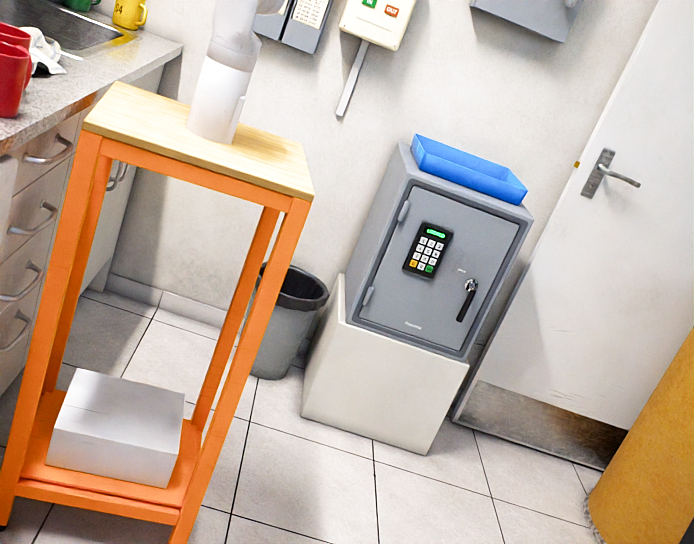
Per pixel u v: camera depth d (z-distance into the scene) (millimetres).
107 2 2257
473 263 2167
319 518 1971
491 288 2197
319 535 1913
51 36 2104
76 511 1691
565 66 2335
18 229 1369
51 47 1552
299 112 2387
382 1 2163
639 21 2284
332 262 2587
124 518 1725
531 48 2314
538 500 2438
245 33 1318
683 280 2464
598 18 2280
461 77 2347
